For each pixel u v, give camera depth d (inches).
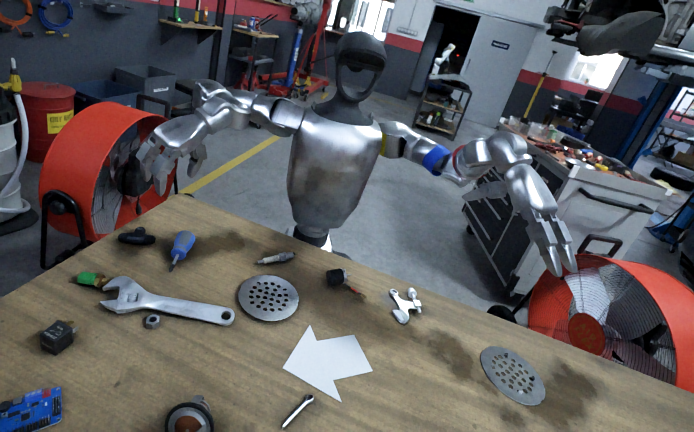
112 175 60.51
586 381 24.80
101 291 22.08
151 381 17.94
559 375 24.72
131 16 120.02
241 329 22.10
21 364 17.18
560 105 281.91
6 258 63.05
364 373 21.32
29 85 88.12
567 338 59.02
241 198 101.20
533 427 20.63
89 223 55.02
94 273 22.32
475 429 19.70
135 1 119.51
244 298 24.04
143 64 132.49
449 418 19.94
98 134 55.69
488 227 96.82
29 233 69.72
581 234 75.00
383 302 27.35
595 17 178.91
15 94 65.85
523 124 96.24
